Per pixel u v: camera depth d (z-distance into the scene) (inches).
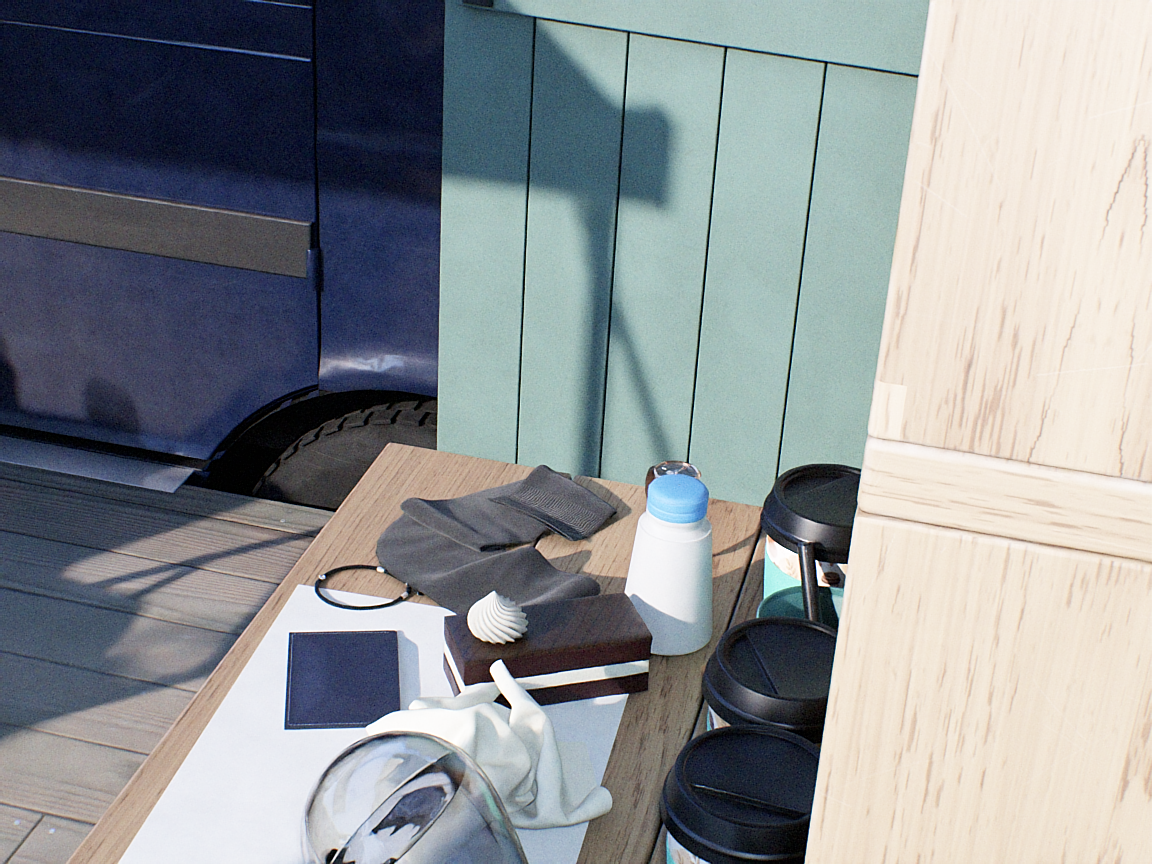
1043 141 15.98
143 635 106.49
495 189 92.59
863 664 18.89
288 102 109.78
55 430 125.56
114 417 123.76
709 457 94.87
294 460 122.62
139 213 115.47
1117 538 17.51
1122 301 16.45
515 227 93.12
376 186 110.71
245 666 44.42
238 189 113.35
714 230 89.21
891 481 17.86
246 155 112.13
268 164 112.02
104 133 114.01
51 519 117.41
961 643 18.47
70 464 123.76
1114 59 15.51
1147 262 16.23
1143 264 16.24
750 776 33.45
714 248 89.62
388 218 111.53
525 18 87.97
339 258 113.69
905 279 16.88
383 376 116.19
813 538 41.73
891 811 19.64
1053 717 18.59
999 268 16.60
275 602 46.99
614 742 42.53
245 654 44.88
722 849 32.27
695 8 83.96
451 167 92.95
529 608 44.41
